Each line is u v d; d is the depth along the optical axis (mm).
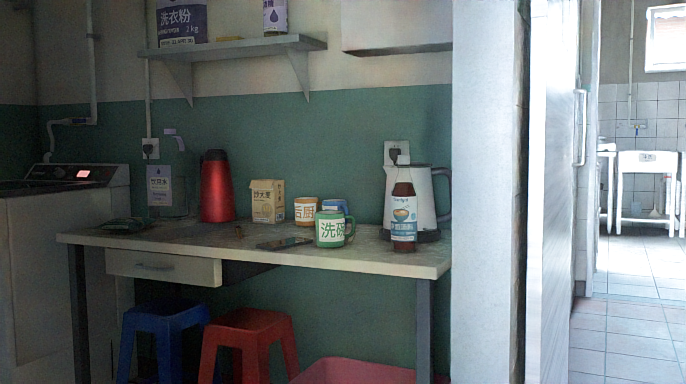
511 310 1218
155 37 2257
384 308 1928
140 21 2283
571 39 1969
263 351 1735
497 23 1157
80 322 1838
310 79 1973
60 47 2494
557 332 1763
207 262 1560
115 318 2277
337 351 2022
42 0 2517
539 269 1310
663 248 5106
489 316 1217
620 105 6283
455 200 1227
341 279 1989
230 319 1831
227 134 2146
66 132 2524
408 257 1379
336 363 1884
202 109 2187
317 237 1520
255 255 1482
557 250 1676
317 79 1962
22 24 2511
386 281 1916
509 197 1177
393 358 1929
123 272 1702
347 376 1867
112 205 2251
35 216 1948
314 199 1878
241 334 1735
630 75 6153
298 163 2024
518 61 1231
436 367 1865
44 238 1981
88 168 2360
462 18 1187
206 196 1986
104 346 2231
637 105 6211
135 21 2294
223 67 2128
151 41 2267
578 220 3594
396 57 1832
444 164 1794
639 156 5732
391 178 1601
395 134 1856
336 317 2011
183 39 2009
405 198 1415
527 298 1328
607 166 6392
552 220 1502
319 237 1512
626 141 6288
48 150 2585
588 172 3544
